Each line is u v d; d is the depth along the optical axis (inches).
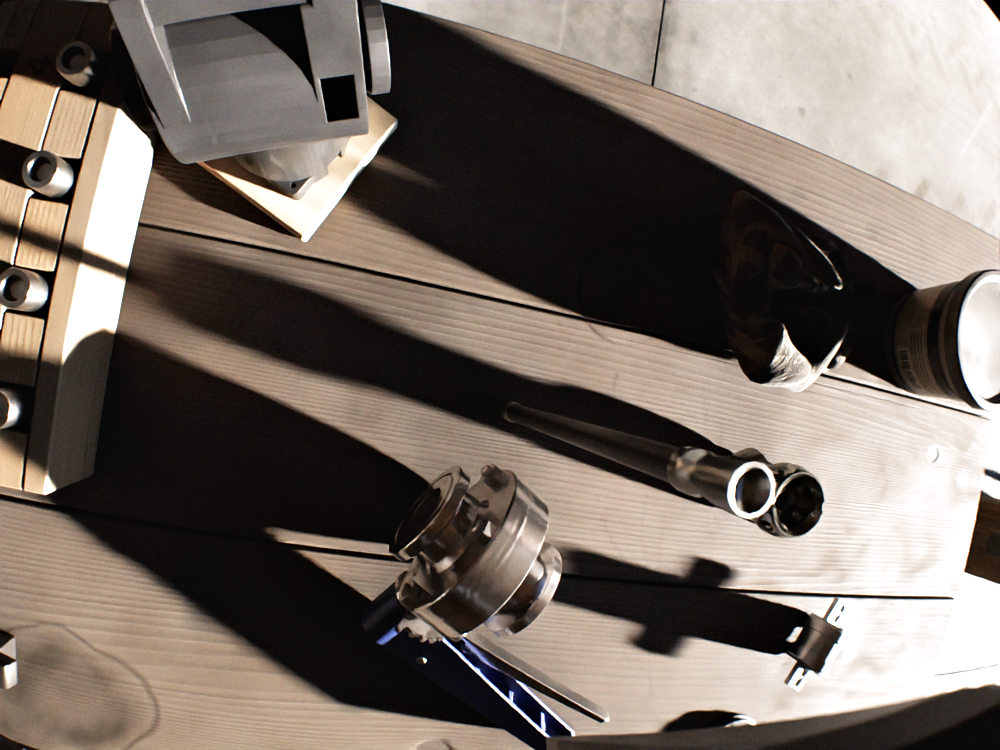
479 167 11.37
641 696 12.67
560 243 11.82
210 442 10.38
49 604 9.72
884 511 14.20
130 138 8.82
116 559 10.02
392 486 11.19
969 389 11.67
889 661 14.57
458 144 11.25
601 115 11.94
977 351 11.80
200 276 10.23
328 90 7.54
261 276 10.49
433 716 11.55
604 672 12.42
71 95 8.01
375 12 5.90
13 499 9.57
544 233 11.73
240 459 10.51
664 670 12.78
